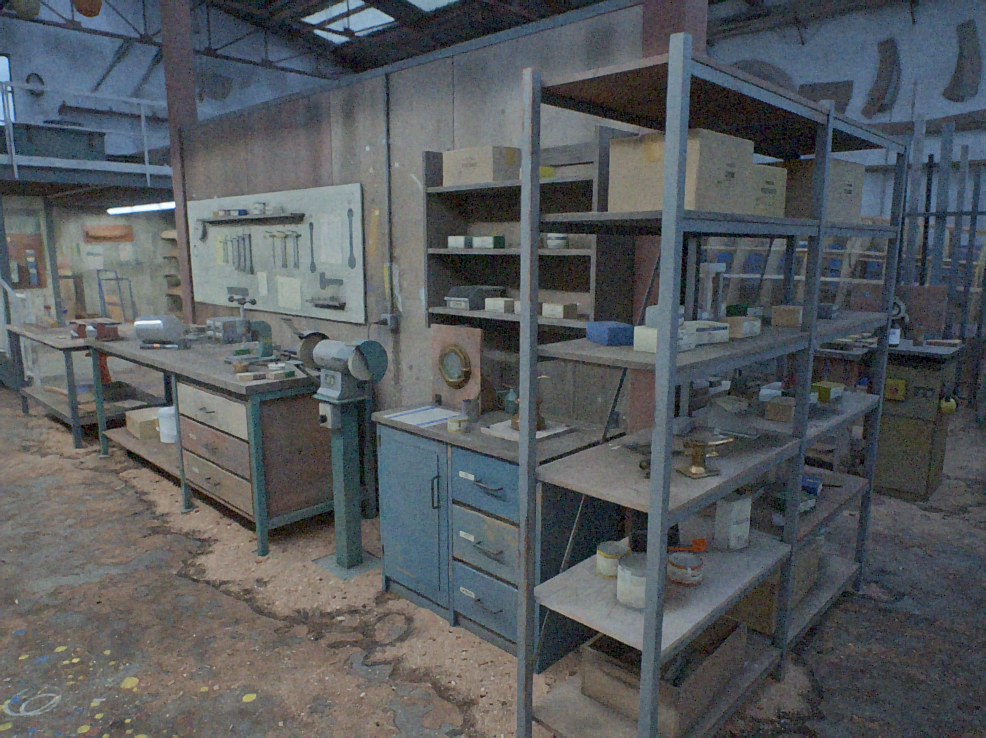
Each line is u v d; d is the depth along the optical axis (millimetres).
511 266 2886
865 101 10534
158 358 3807
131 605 2836
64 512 3824
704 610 1823
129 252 13638
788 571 2243
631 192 1763
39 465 4641
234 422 3260
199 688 2305
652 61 1446
